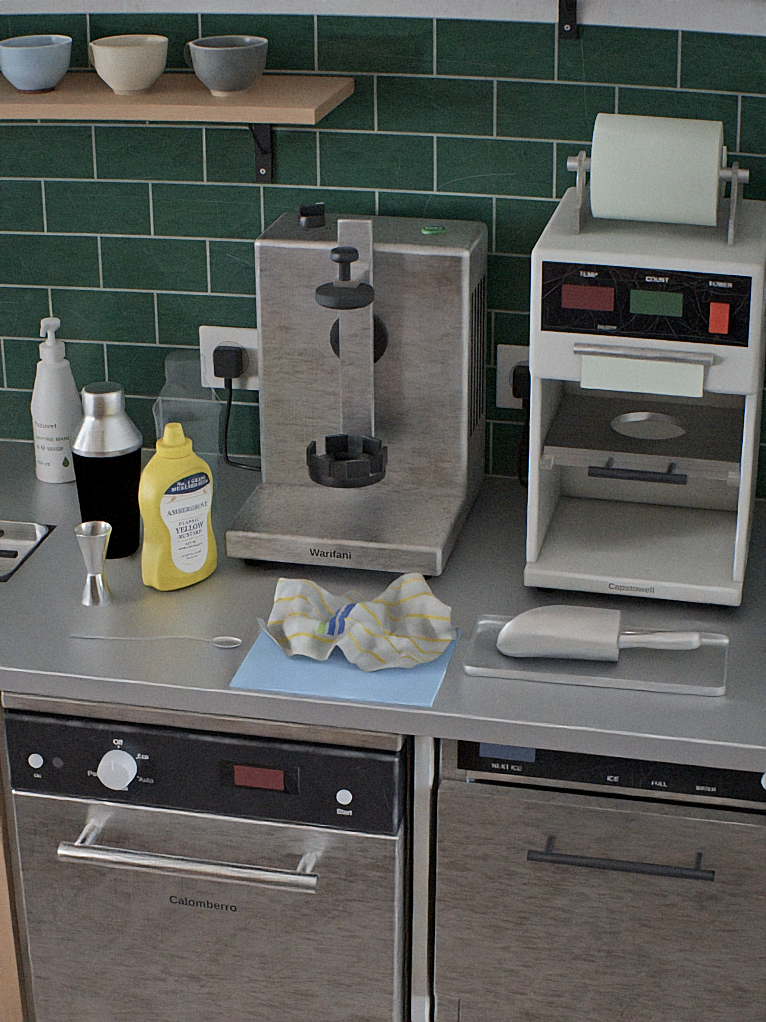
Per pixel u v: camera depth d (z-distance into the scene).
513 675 2.144
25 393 2.782
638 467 2.254
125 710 2.232
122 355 2.717
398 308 2.372
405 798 2.233
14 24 2.532
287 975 2.342
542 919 2.238
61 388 2.617
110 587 2.380
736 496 2.436
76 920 2.387
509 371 2.572
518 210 2.479
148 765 2.251
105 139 2.577
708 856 2.145
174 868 2.237
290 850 2.259
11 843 2.398
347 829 2.230
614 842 2.168
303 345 2.426
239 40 2.387
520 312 2.542
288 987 2.350
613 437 2.293
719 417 2.347
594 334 2.157
